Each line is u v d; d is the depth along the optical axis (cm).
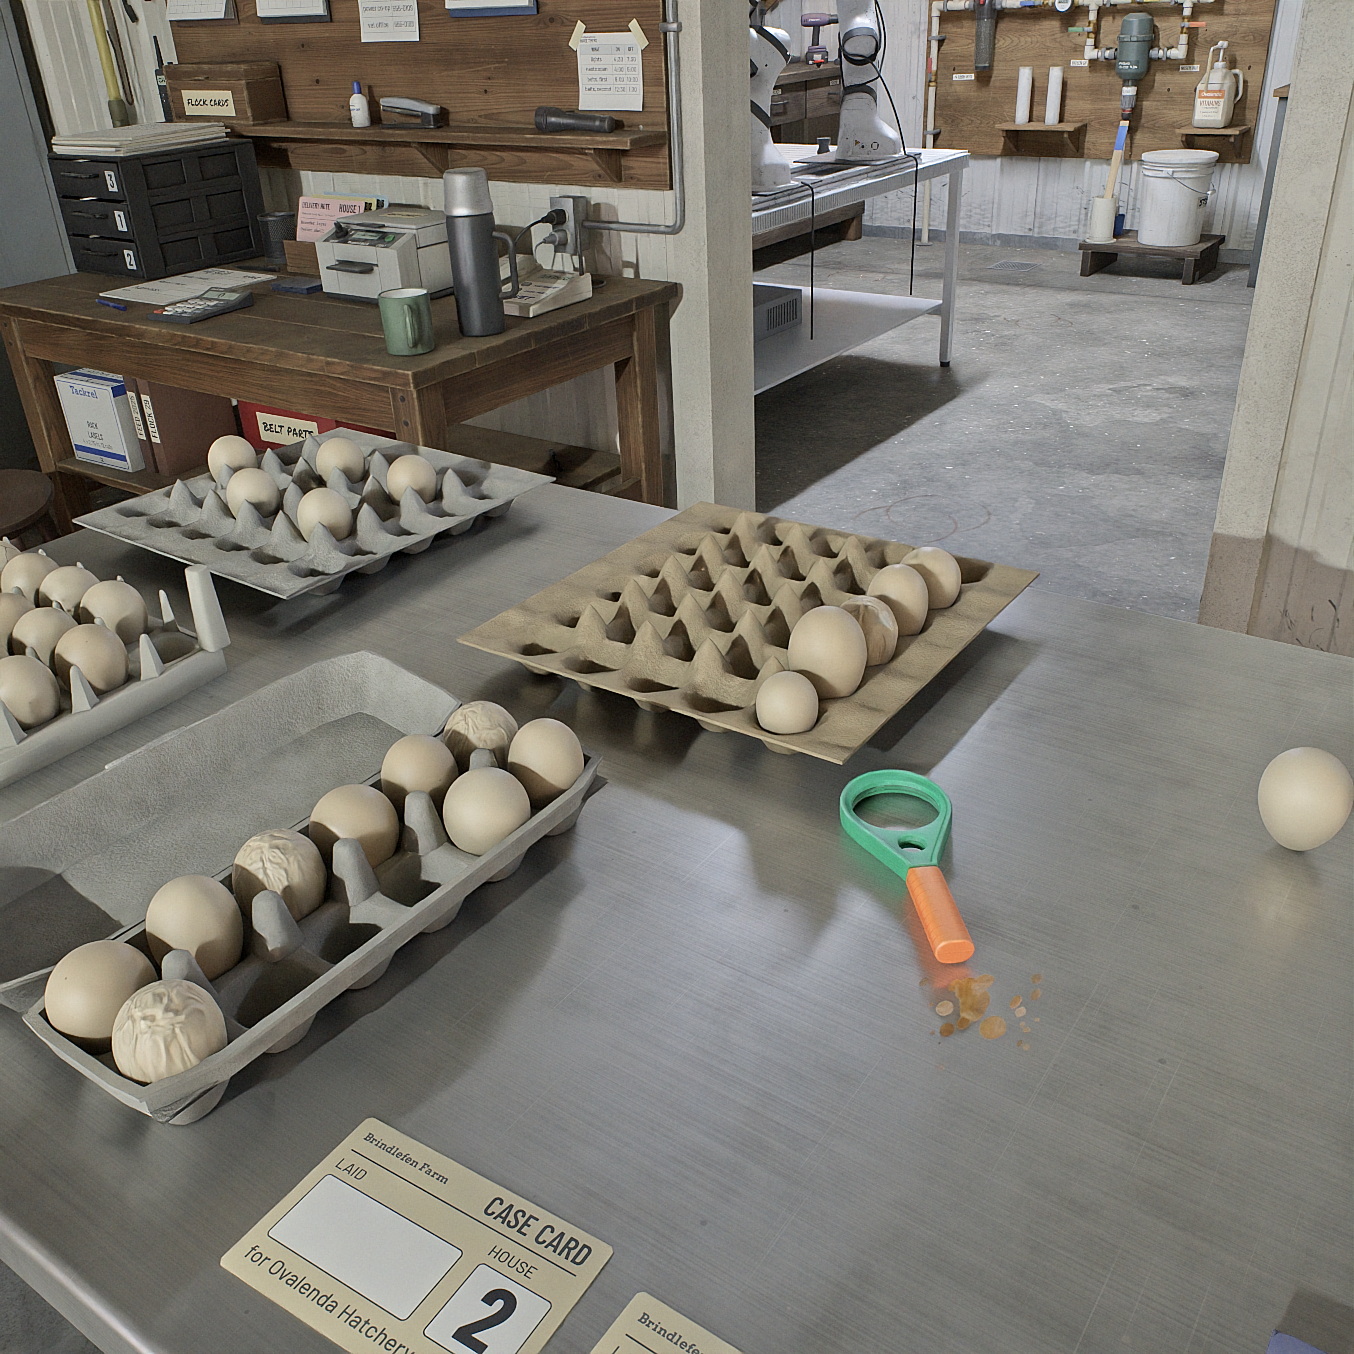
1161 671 83.0
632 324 244.9
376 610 96.5
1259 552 205.8
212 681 87.5
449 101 262.1
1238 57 560.3
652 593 93.1
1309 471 198.5
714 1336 43.5
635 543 99.7
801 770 74.5
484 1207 48.5
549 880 66.3
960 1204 47.9
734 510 105.0
